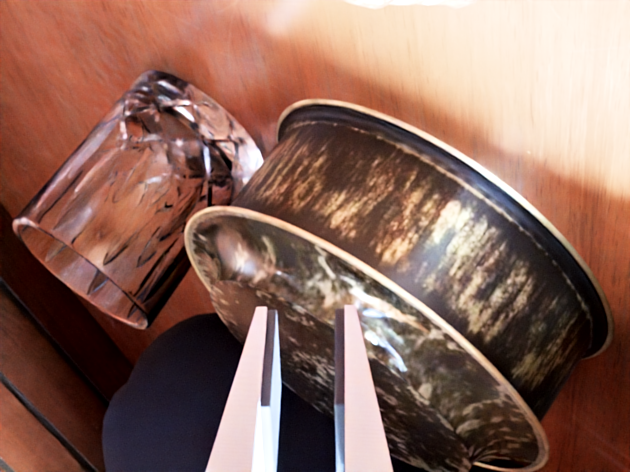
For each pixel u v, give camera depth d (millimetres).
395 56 545
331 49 573
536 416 610
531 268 584
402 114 581
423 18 509
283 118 656
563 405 744
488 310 574
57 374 1318
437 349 569
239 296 616
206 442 868
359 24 541
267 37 600
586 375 691
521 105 516
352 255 570
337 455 279
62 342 1302
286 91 633
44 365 1300
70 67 783
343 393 276
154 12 651
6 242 1192
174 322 1127
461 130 561
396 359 573
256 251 599
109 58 734
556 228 580
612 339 637
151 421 889
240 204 619
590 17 445
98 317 1294
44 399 1322
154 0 640
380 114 592
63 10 719
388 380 582
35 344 1277
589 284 598
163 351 920
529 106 514
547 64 483
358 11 533
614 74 463
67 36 746
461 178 581
